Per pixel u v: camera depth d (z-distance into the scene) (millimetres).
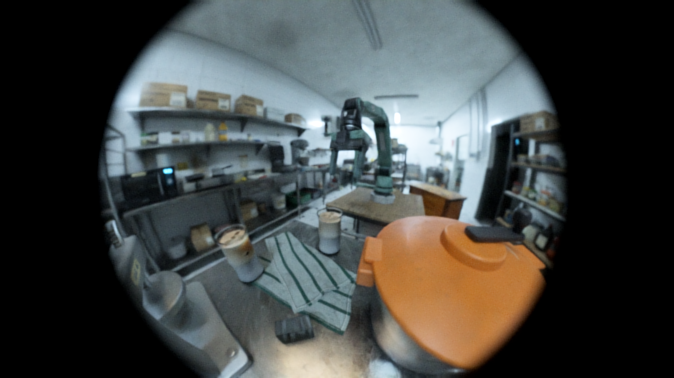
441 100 2559
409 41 1053
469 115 2154
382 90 2726
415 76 1871
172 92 585
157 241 686
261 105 1585
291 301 212
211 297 172
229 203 1619
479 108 1679
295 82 2326
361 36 1131
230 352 75
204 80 948
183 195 763
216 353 65
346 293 240
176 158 921
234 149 1592
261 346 111
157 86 426
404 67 1678
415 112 3900
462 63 1070
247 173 1626
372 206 762
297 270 296
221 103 1085
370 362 97
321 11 742
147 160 620
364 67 1877
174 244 709
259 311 178
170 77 578
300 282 265
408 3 491
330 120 956
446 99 2422
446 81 1708
